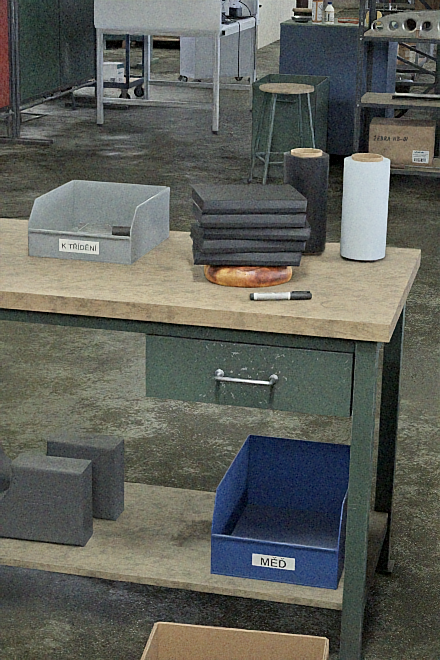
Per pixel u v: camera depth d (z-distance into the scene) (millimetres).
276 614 3392
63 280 3092
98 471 3458
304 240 3056
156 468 4249
